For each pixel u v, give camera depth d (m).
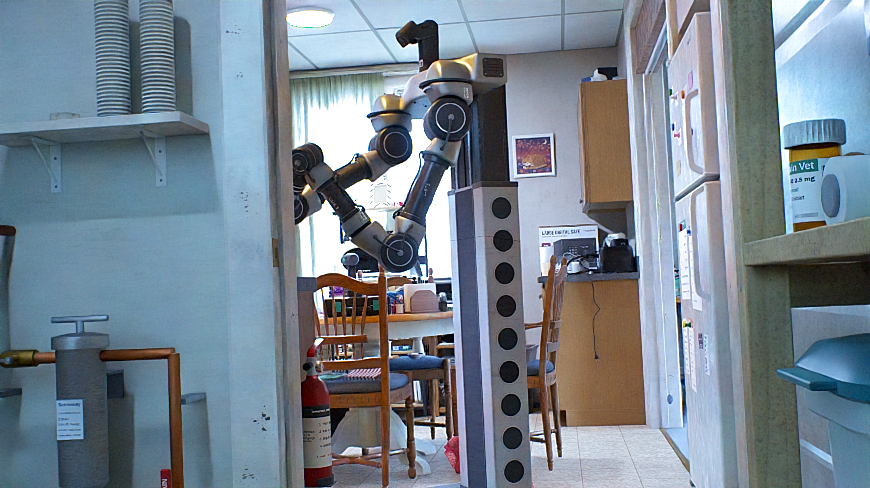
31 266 1.894
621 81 5.916
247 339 1.810
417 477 4.384
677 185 3.461
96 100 1.890
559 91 6.913
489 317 2.651
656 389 5.517
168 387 1.725
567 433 5.476
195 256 1.849
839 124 0.685
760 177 0.739
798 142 0.690
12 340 1.893
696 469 3.337
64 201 1.890
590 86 5.940
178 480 1.710
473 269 2.729
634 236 6.199
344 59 6.903
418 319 4.286
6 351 1.771
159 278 1.857
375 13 5.808
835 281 0.732
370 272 6.519
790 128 0.697
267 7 1.876
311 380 2.315
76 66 1.899
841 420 0.579
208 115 1.858
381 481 4.329
